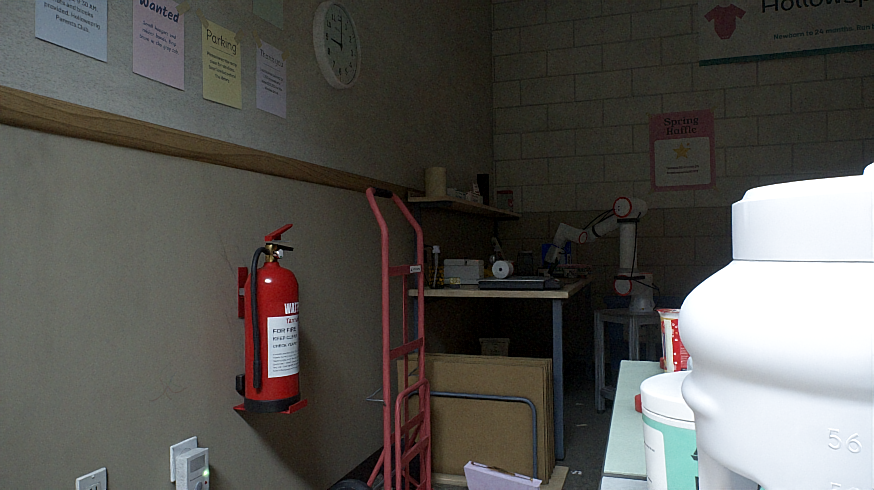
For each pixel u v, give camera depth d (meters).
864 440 0.160
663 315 0.983
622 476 0.579
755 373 0.181
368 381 2.495
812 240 0.182
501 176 4.679
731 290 0.198
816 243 0.181
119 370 1.306
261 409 1.604
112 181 1.295
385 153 2.696
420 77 3.146
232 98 1.681
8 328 1.078
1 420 1.064
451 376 2.470
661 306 3.882
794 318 0.171
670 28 4.299
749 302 0.186
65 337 1.185
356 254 2.406
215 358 1.601
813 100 4.017
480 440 2.451
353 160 2.393
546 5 4.577
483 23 4.458
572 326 4.504
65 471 1.180
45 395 1.143
